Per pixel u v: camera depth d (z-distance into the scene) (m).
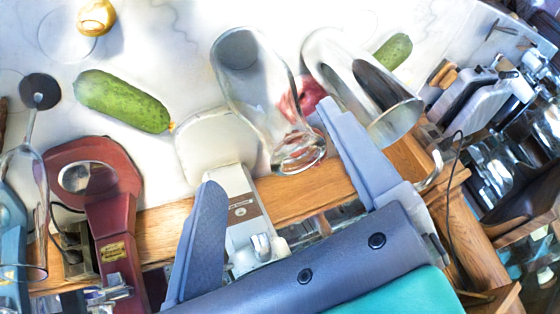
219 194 0.182
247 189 0.466
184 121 0.371
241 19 0.284
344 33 0.338
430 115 0.718
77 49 0.212
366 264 0.055
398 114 0.332
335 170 0.704
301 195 0.638
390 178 0.082
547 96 0.942
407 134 0.648
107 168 0.340
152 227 0.512
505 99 0.654
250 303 0.067
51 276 0.384
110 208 0.388
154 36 0.251
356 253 0.059
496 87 0.563
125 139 0.352
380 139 0.341
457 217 0.570
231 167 0.486
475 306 0.435
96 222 0.368
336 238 0.066
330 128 0.126
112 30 0.219
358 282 0.053
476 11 0.438
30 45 0.173
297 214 0.610
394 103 0.250
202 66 0.316
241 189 0.464
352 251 0.060
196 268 0.122
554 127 0.889
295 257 0.070
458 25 0.460
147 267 0.467
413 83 0.590
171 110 0.352
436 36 0.465
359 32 0.380
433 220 0.677
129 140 0.357
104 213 0.380
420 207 0.068
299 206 0.619
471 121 0.632
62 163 0.289
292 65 0.385
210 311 0.073
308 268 0.064
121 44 0.238
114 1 0.196
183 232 0.145
